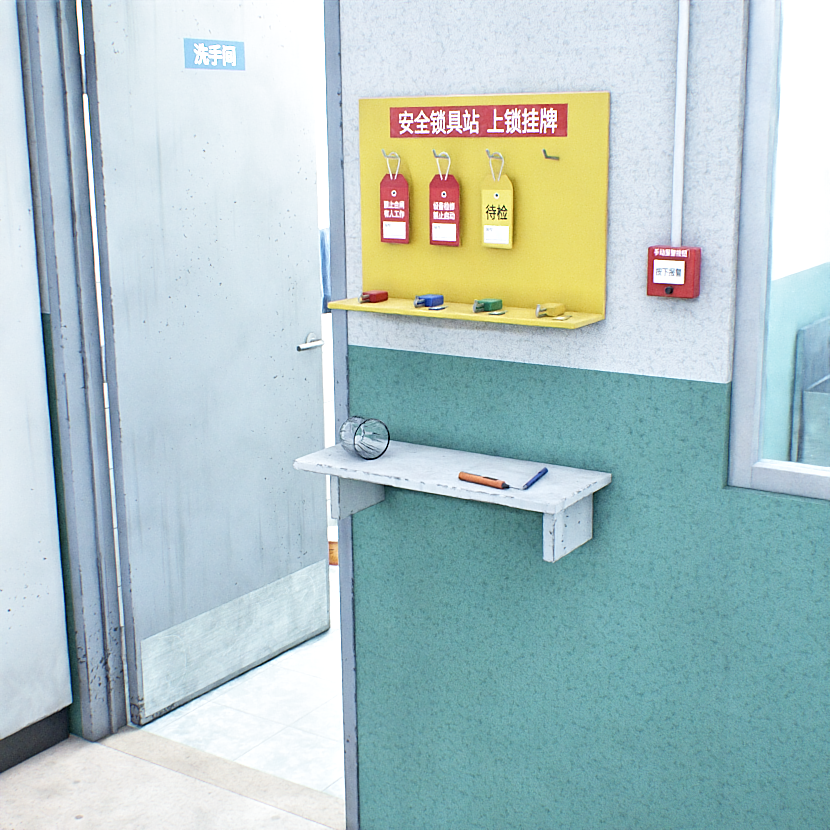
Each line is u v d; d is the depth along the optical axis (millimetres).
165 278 3445
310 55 3819
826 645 2277
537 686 2644
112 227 3271
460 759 2797
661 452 2382
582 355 2433
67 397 3278
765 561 2310
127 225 3311
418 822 2902
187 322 3533
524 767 2704
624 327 2373
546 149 2374
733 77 2168
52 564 3369
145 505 3487
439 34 2467
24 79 3136
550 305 2356
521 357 2509
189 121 3446
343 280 2707
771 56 2155
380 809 2960
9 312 3155
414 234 2574
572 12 2306
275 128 3732
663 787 2524
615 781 2584
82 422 3331
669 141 2253
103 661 3496
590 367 2429
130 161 3293
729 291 2247
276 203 3775
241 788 3246
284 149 3775
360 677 2913
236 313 3692
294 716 3639
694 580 2396
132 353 3380
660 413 2367
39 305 3232
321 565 4171
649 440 2390
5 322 3149
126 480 3418
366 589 2850
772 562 2303
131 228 3324
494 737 2733
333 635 4212
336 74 2612
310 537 4106
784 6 2177
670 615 2439
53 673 3416
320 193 4781
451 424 2633
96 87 3177
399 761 2898
